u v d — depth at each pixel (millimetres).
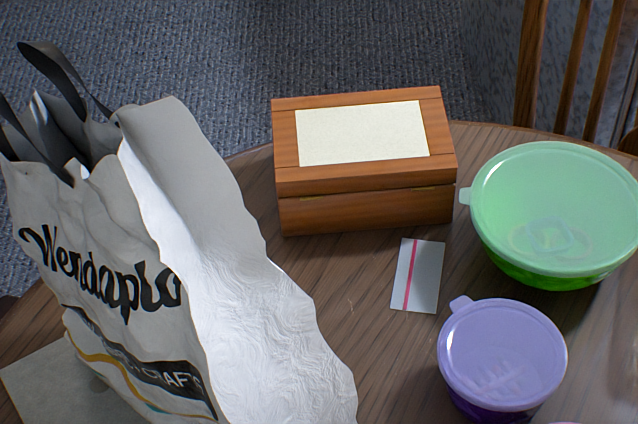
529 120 1416
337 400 845
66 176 760
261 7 2613
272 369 787
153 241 692
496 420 917
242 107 2357
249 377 767
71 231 811
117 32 2569
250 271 760
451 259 1079
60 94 2416
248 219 737
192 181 713
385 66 2434
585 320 1019
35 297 1069
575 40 1319
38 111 843
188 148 700
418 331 1019
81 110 838
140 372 823
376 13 2575
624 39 1639
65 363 1009
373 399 968
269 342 779
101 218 739
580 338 1004
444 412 955
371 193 1064
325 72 2428
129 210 682
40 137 847
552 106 1911
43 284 1081
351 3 2608
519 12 1942
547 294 1043
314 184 1045
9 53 2530
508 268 1000
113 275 766
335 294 1055
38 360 1013
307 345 802
